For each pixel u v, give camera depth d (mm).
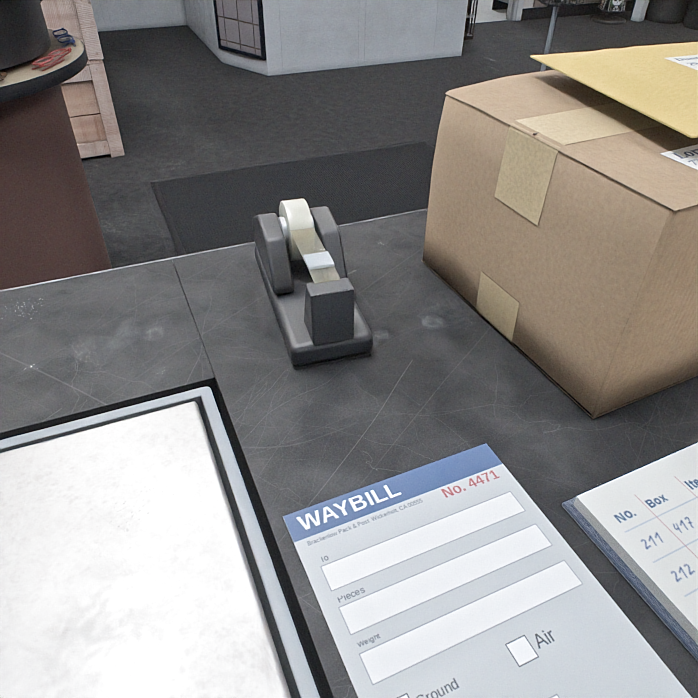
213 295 519
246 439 393
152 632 295
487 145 430
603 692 276
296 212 481
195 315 496
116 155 3116
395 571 321
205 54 4690
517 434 399
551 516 350
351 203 2730
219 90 3998
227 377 438
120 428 399
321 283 421
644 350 383
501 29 5495
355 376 441
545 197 390
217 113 3651
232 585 315
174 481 366
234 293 521
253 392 427
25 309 499
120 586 313
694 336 401
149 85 4061
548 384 437
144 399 425
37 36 1466
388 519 346
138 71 4311
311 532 338
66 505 351
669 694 276
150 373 441
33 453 381
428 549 331
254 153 3179
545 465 379
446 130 472
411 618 301
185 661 285
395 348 467
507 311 461
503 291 457
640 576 316
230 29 4270
